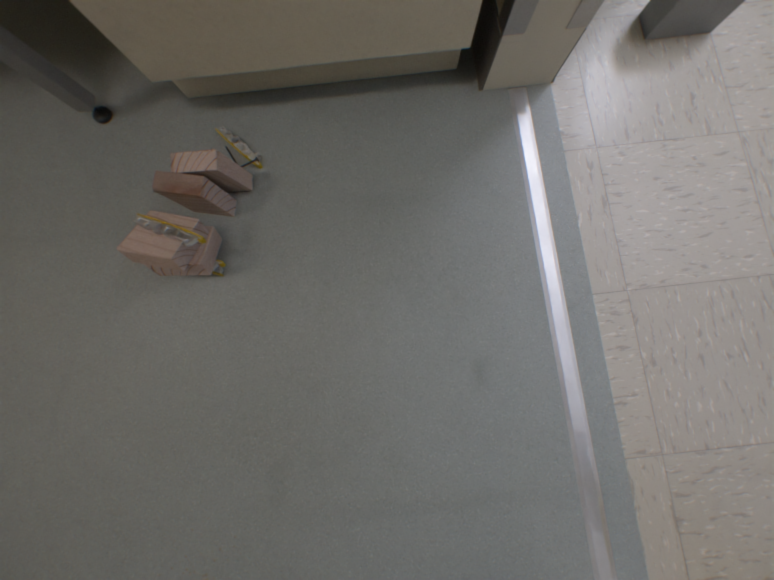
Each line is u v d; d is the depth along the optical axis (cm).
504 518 44.6
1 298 50.0
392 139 53.0
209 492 45.6
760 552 43.6
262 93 54.5
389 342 48.3
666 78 53.9
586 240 50.1
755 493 44.6
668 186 51.2
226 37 40.2
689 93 53.4
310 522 44.9
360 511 45.0
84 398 47.7
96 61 55.8
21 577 44.4
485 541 44.2
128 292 49.9
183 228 41.7
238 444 46.5
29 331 49.2
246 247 50.7
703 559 43.5
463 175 51.9
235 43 41.2
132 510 45.4
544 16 41.5
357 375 47.6
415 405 46.9
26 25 57.1
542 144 52.5
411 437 46.3
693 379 46.9
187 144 53.4
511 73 50.9
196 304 49.5
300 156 52.8
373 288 49.5
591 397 46.7
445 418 46.6
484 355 47.8
